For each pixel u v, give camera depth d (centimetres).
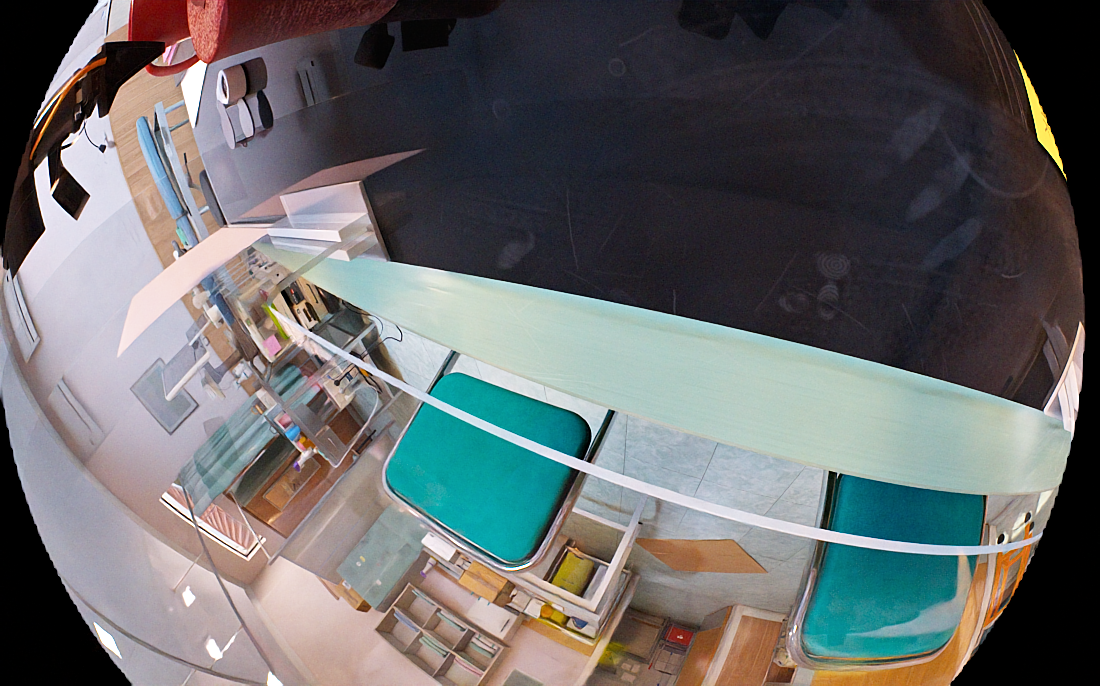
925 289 7.2
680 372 16.5
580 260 14.6
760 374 14.1
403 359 230.2
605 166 11.5
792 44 6.0
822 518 34.8
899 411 10.5
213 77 20.7
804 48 5.9
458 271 19.0
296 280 166.6
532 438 62.9
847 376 11.5
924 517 25.6
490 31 9.9
